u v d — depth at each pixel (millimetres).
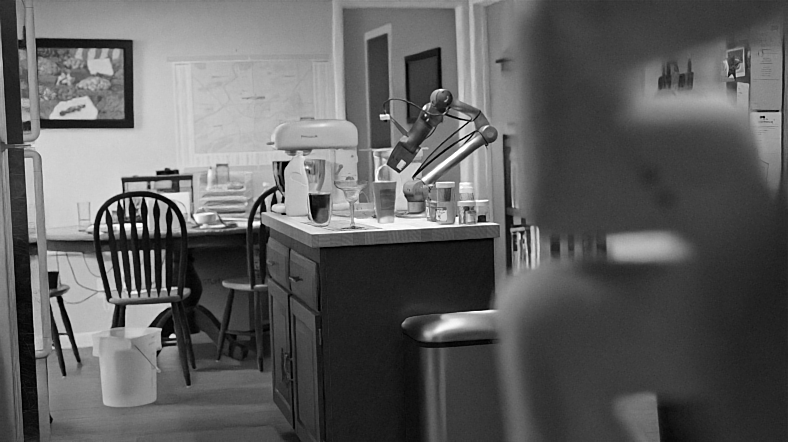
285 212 4993
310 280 4125
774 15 380
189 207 7128
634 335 779
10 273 4005
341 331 4072
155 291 6467
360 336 4088
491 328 3811
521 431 812
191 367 6724
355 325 4082
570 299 788
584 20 382
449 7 8033
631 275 796
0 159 3972
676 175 760
